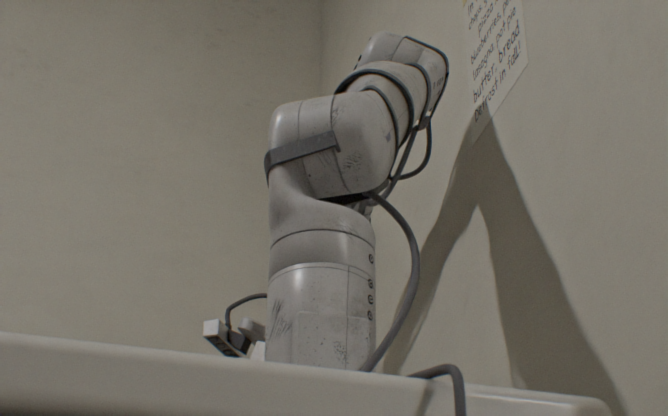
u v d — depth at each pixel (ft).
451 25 5.242
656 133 3.149
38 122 7.557
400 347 5.322
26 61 7.779
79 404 2.166
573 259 3.569
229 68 8.206
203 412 2.220
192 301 7.184
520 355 3.882
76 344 2.225
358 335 2.850
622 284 3.222
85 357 2.209
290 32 8.531
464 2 5.077
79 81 7.809
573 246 3.583
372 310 2.969
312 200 3.054
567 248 3.626
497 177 4.353
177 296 7.174
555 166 3.814
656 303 3.016
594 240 3.440
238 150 7.863
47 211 7.239
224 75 8.162
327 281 2.910
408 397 2.348
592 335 3.363
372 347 2.912
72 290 7.008
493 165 4.416
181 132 7.815
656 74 3.198
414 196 5.448
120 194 7.441
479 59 4.760
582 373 3.393
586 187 3.550
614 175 3.369
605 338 3.278
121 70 7.948
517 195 4.120
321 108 3.197
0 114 7.512
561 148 3.786
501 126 4.389
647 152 3.185
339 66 7.708
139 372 2.222
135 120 7.766
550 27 4.034
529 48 4.210
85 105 7.722
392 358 5.429
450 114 5.063
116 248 7.234
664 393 2.911
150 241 7.323
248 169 7.804
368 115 3.162
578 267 3.525
